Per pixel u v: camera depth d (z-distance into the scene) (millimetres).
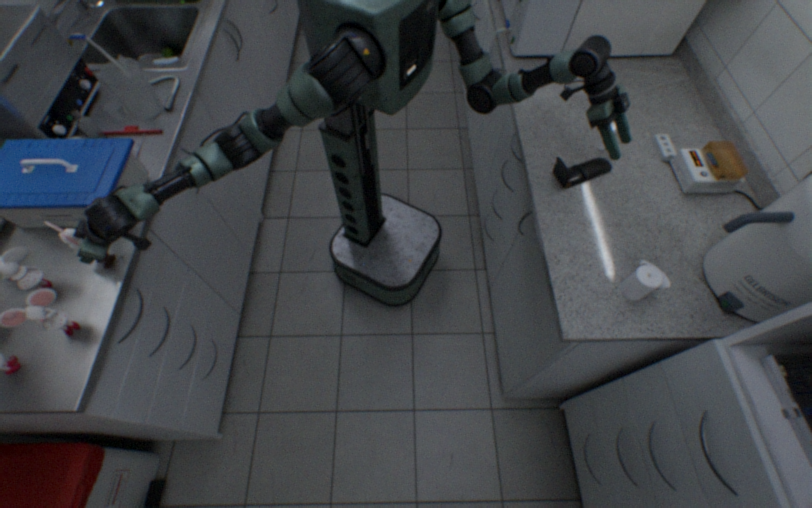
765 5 1109
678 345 988
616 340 939
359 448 1617
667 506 975
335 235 1809
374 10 743
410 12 804
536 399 1707
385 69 826
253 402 1704
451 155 2388
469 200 2224
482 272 2005
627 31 1329
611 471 1236
